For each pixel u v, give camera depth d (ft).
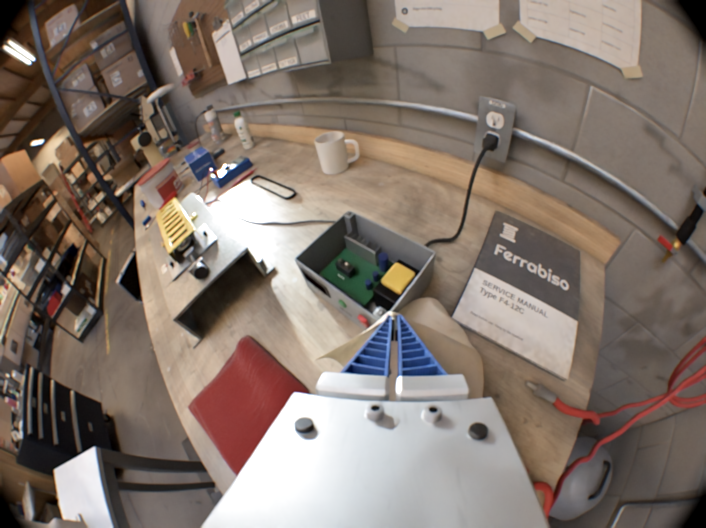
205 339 1.201
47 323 5.357
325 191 1.884
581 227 1.057
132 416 3.408
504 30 0.695
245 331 1.202
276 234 1.652
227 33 1.836
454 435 0.168
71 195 9.943
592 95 0.581
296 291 1.316
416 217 1.530
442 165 1.643
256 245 1.619
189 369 1.088
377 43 1.270
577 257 1.070
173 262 1.252
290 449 0.165
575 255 1.083
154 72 5.241
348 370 0.342
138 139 2.819
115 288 6.519
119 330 5.134
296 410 0.219
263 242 1.624
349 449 0.167
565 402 0.675
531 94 0.876
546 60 0.661
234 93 2.976
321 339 1.117
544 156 1.069
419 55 1.173
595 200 0.929
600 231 0.944
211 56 2.430
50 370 4.196
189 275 1.170
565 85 0.677
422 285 1.090
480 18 0.727
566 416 0.635
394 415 0.208
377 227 1.218
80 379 4.002
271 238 1.635
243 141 2.899
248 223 1.807
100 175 4.513
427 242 1.306
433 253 1.040
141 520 1.716
